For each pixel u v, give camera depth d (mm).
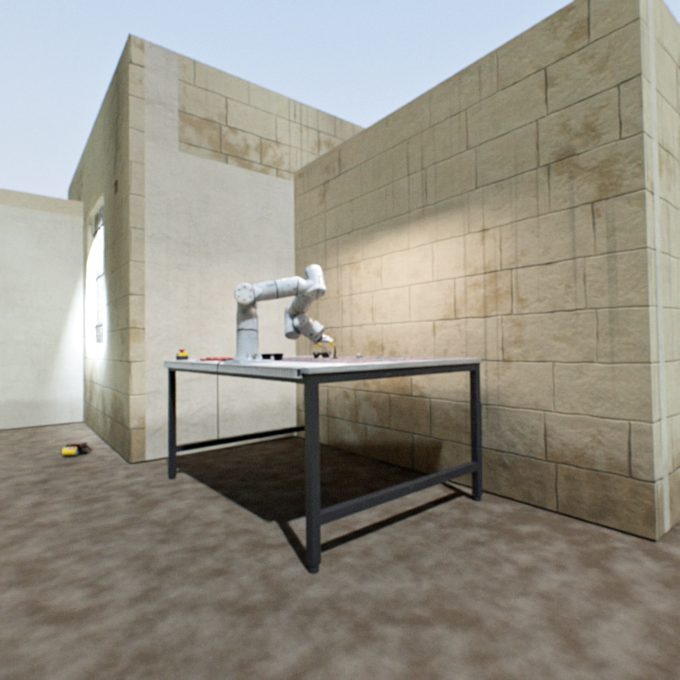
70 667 1290
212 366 2472
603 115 2219
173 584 1736
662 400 2139
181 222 3856
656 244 2148
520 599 1601
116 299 3995
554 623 1462
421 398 3179
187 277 3876
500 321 2676
